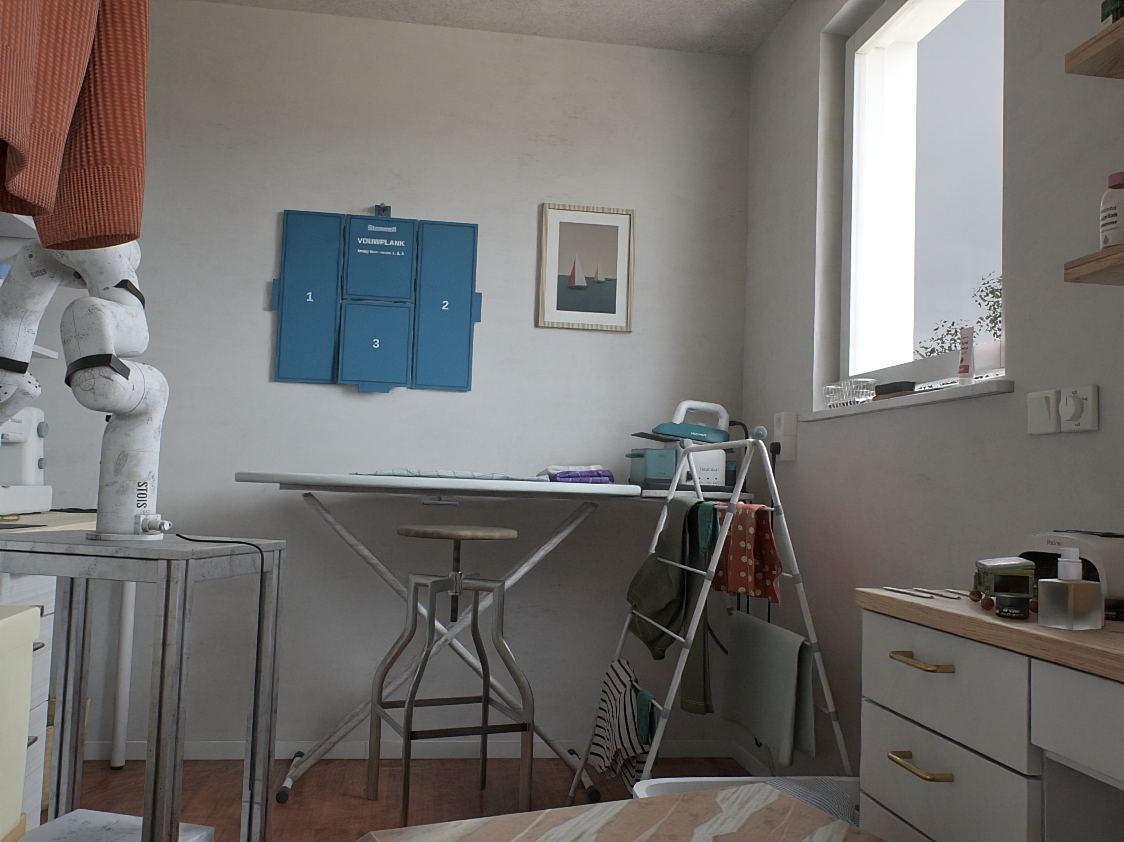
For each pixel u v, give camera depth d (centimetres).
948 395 195.6
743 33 320.9
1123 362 152.0
